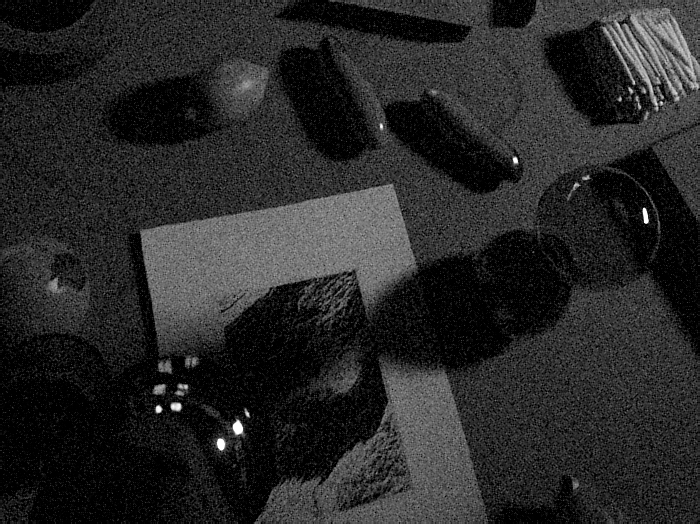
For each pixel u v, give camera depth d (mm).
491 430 701
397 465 673
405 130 800
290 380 683
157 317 677
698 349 771
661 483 713
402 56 833
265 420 427
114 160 728
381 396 693
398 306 726
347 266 732
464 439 688
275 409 671
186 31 793
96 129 736
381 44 833
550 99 849
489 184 795
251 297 703
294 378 684
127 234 704
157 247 701
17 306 590
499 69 851
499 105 833
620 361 750
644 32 860
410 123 804
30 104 732
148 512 298
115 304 679
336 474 661
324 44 791
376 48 830
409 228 760
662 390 747
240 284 706
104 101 748
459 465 680
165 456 317
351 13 837
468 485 674
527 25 877
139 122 747
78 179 714
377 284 731
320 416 676
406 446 681
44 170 711
